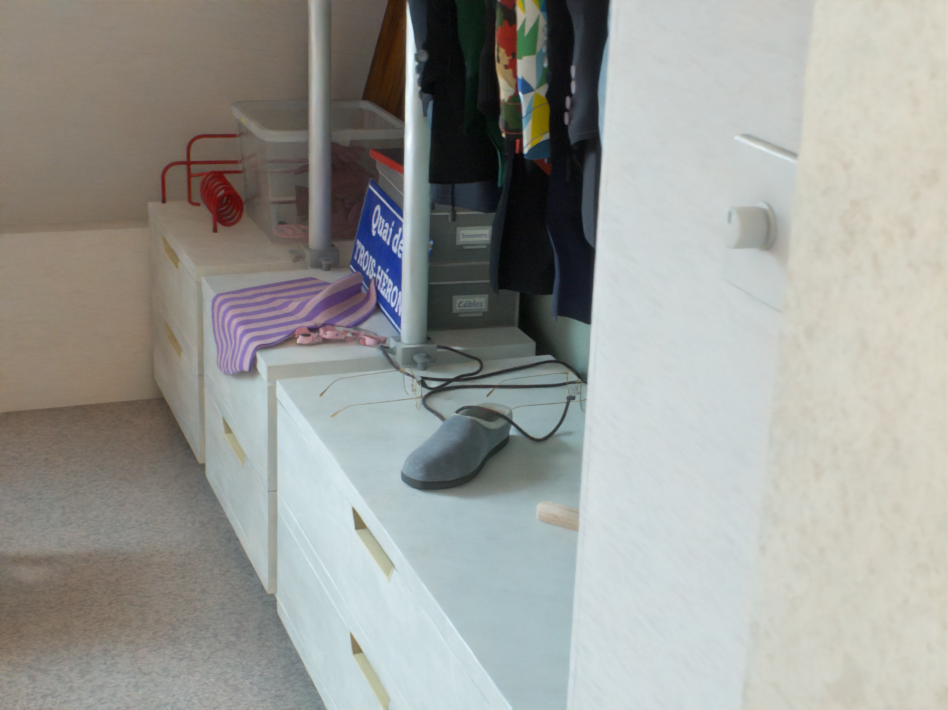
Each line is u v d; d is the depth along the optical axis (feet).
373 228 10.411
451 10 6.263
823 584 2.074
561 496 7.521
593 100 5.209
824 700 2.101
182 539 10.974
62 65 11.461
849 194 1.938
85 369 13.114
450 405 8.562
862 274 1.933
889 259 1.886
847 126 1.927
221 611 10.057
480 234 9.612
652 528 3.410
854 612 2.022
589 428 3.675
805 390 2.060
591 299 5.638
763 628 2.209
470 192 7.078
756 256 2.852
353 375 8.918
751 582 3.030
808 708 2.136
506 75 5.694
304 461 8.357
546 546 7.008
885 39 1.850
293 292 10.263
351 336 9.429
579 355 9.464
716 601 3.168
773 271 2.802
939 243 1.807
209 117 12.350
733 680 3.130
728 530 3.097
